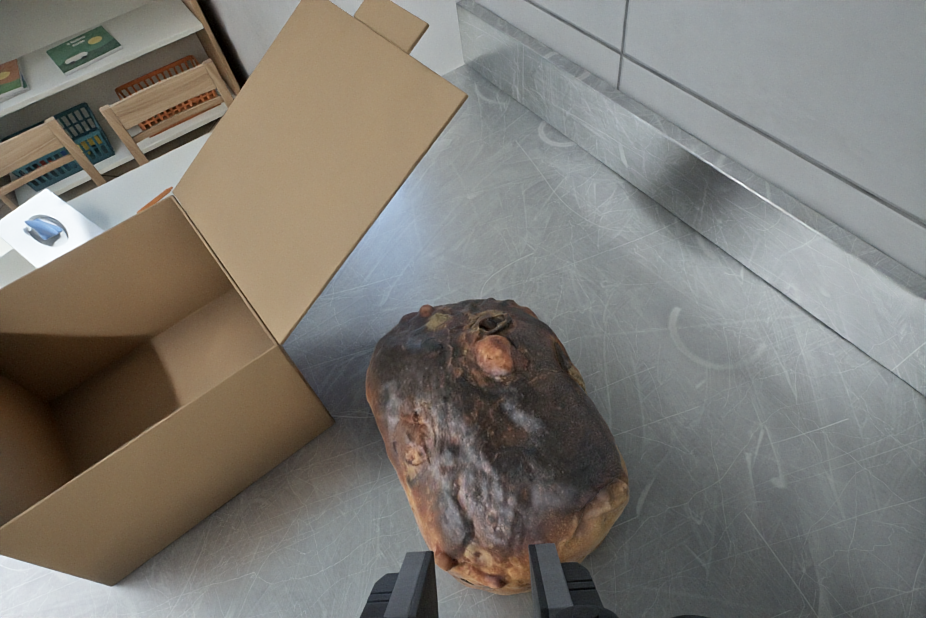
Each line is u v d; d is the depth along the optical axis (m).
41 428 0.420
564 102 0.538
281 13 1.266
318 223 0.334
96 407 0.448
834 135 0.354
